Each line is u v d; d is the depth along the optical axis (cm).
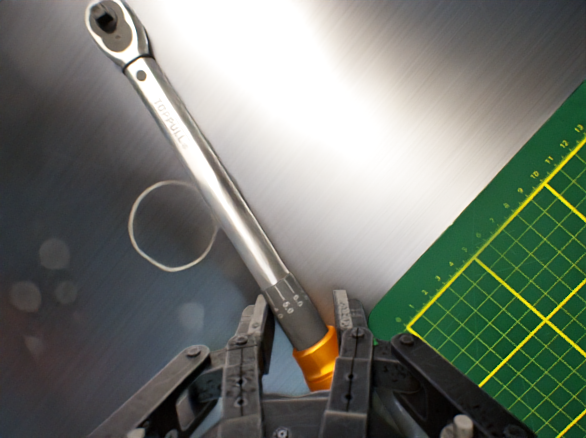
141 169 20.1
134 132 19.9
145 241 20.5
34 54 19.7
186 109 19.6
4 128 20.2
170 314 20.8
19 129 20.2
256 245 18.1
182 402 15.2
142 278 20.7
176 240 20.4
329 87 19.2
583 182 18.8
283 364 20.8
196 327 20.8
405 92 19.0
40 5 19.5
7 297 21.2
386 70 18.9
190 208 20.2
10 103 20.1
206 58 19.3
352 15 18.8
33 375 21.6
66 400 21.6
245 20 19.0
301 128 19.4
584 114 18.4
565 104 18.4
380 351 14.9
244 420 10.6
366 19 18.8
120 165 20.1
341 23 18.8
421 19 18.6
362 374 12.3
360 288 20.1
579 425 20.0
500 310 19.6
